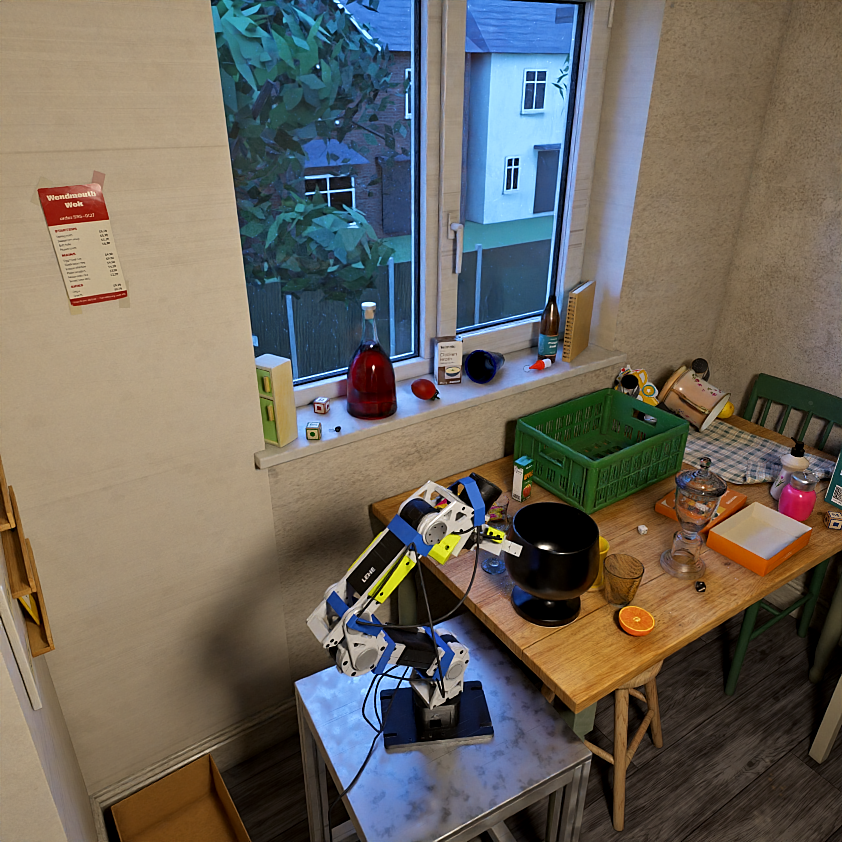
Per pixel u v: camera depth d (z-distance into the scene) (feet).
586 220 7.092
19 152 3.771
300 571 6.053
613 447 6.944
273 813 6.066
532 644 4.604
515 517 4.731
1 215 3.835
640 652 4.539
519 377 6.646
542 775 4.037
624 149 6.527
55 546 4.735
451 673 4.090
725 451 6.938
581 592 4.541
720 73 6.538
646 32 6.052
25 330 4.117
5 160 3.752
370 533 6.349
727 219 7.483
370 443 5.926
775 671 7.522
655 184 6.642
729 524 5.693
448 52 5.445
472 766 4.084
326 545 6.104
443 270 6.239
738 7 6.332
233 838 5.866
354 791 3.944
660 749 6.648
